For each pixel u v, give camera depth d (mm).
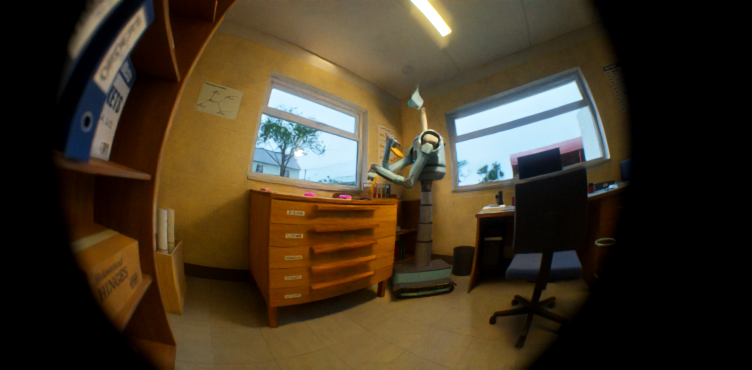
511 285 752
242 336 489
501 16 1074
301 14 1565
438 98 2463
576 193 267
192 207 1080
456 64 2010
